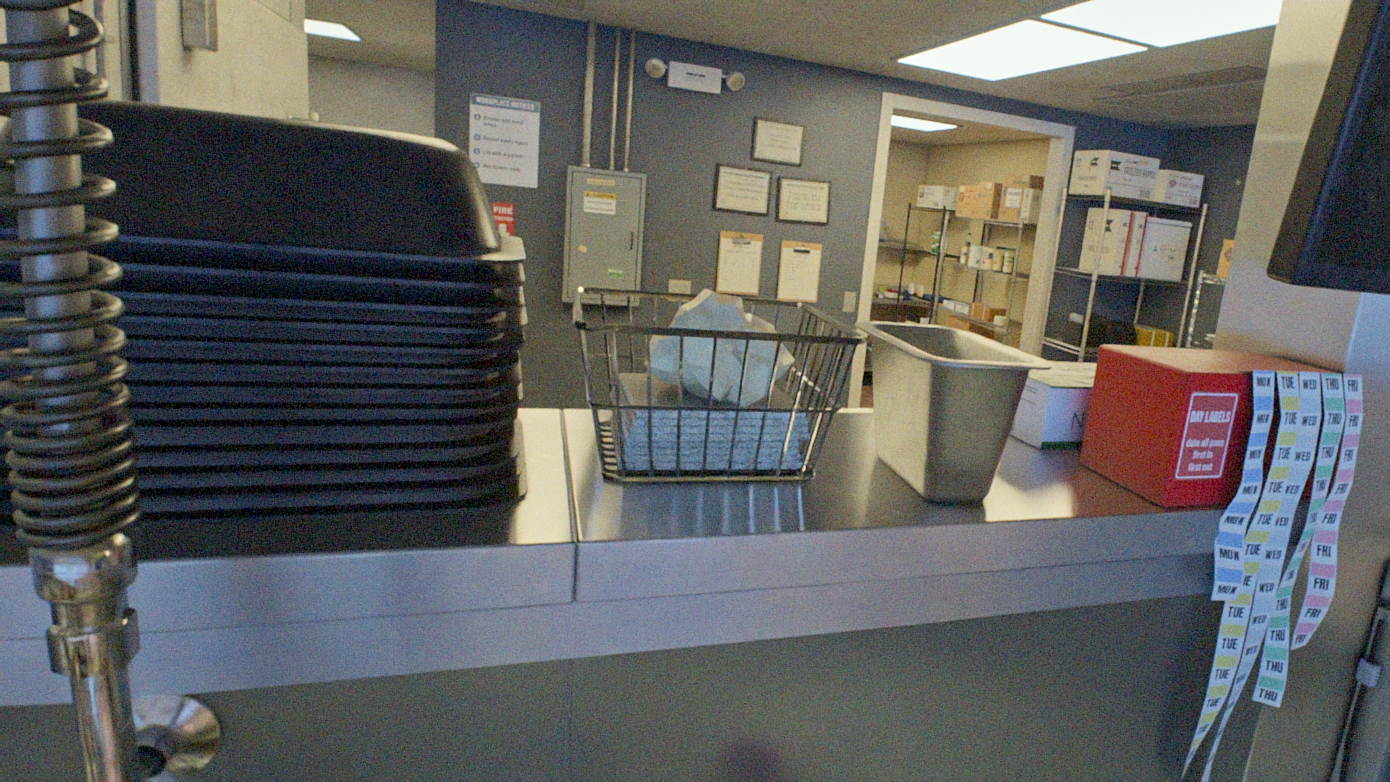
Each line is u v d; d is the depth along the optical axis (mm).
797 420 626
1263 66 3150
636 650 531
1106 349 723
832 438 747
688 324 605
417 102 6538
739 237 4284
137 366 413
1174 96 3953
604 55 3845
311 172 448
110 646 306
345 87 6329
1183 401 636
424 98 6550
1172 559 698
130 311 416
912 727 639
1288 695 814
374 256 446
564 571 474
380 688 478
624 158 3950
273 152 441
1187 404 637
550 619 504
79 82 279
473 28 3616
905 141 8146
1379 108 494
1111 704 719
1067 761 715
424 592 446
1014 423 824
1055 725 699
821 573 539
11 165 272
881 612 597
